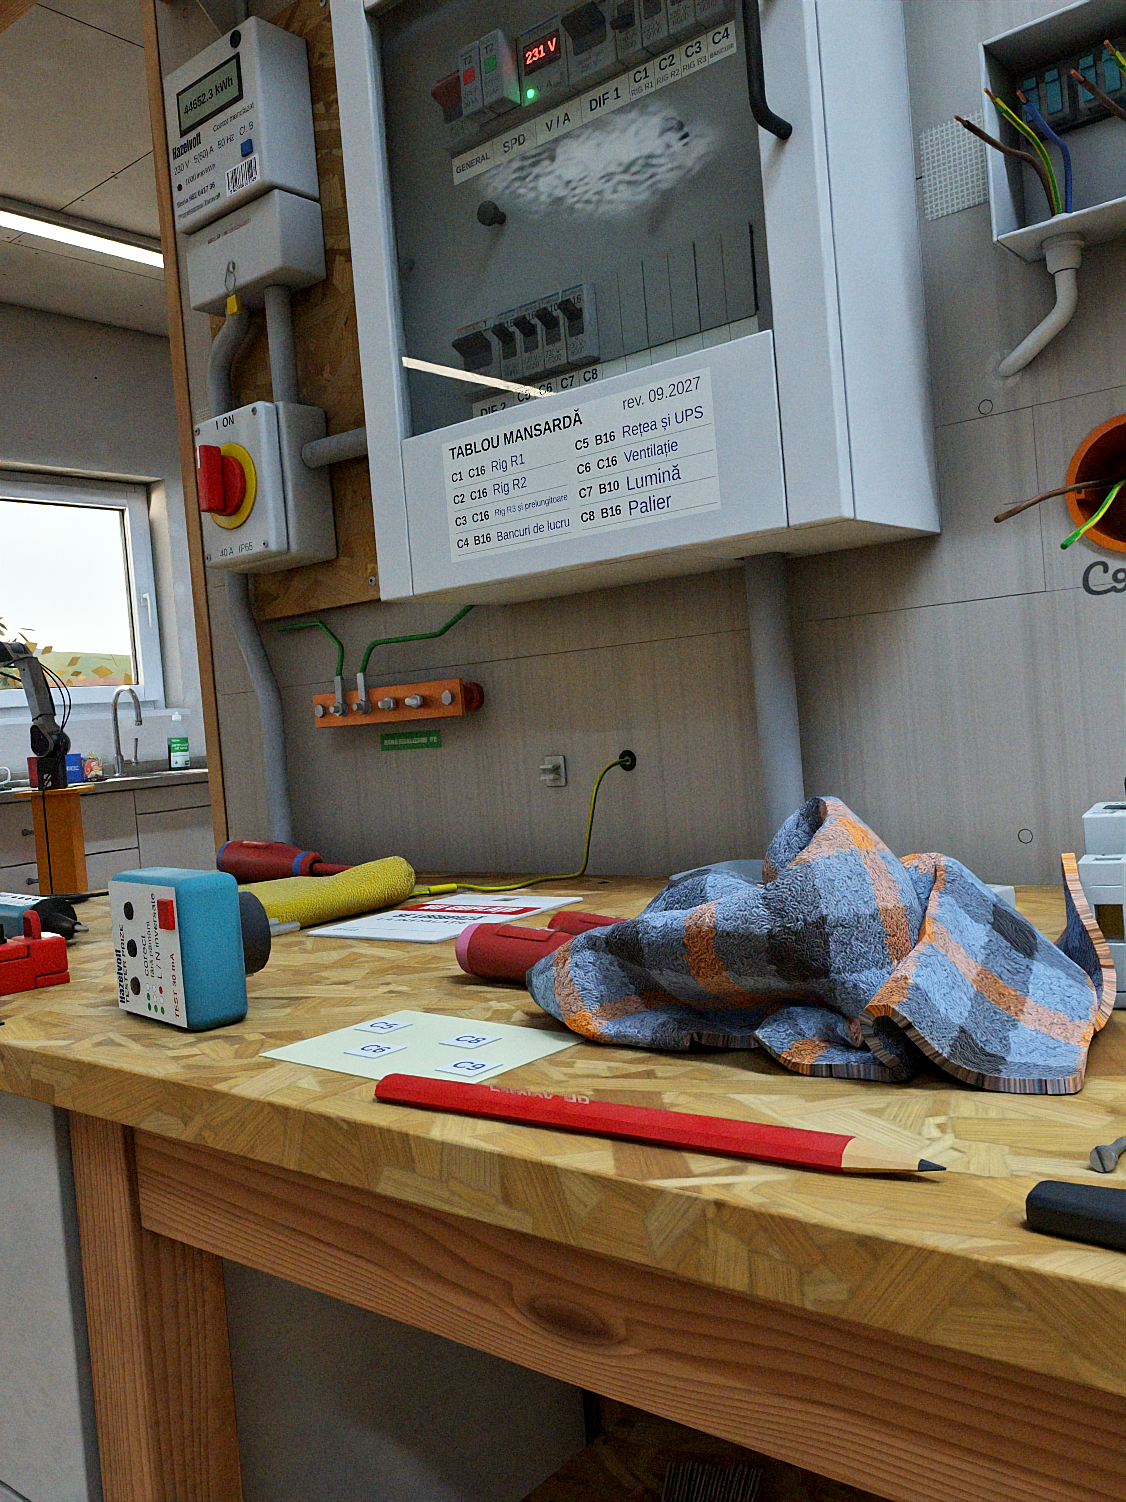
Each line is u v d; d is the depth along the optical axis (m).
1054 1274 0.236
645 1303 0.357
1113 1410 0.275
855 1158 0.289
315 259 0.985
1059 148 0.609
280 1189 0.466
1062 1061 0.350
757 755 0.786
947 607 0.701
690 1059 0.397
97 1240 0.546
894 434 0.656
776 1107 0.343
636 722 0.845
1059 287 0.626
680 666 0.819
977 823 0.699
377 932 0.686
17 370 4.282
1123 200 0.582
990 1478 0.294
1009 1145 0.301
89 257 3.926
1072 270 0.623
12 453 4.254
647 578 0.810
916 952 0.364
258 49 0.952
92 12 2.634
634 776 0.849
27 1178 0.573
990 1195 0.273
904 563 0.715
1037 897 0.639
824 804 0.407
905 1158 0.285
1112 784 0.651
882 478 0.642
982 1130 0.313
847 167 0.628
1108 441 0.655
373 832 1.024
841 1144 0.293
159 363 4.719
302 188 0.978
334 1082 0.404
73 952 0.718
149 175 3.401
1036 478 0.665
